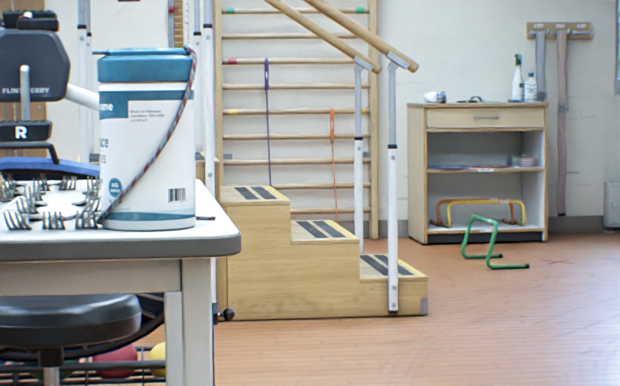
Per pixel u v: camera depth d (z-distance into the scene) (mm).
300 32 8422
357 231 6443
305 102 8457
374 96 8369
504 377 4488
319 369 4644
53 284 1591
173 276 1607
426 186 8084
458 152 8565
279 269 5604
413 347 5013
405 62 5564
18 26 2227
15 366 3901
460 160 8570
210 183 5512
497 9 8559
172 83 1607
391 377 4507
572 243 8161
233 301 5590
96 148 8324
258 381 4464
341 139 8500
